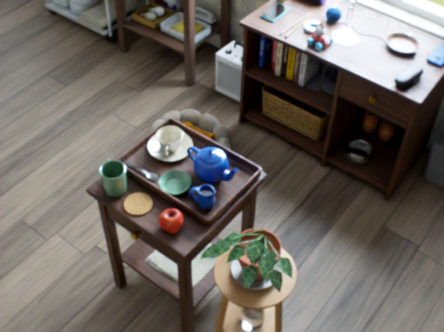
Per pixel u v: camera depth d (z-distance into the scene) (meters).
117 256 2.143
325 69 2.573
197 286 2.113
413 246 2.453
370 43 2.453
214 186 1.895
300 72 2.625
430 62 2.360
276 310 1.851
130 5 3.494
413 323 2.193
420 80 2.283
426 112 2.435
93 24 3.387
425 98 2.222
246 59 2.696
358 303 2.259
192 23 2.908
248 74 2.741
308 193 2.657
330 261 2.399
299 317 2.216
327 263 2.392
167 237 1.757
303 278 2.340
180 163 1.963
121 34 3.299
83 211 2.564
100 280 2.318
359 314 2.224
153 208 1.835
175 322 2.195
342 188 2.681
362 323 2.196
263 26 2.523
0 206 2.572
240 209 1.978
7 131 2.916
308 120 2.825
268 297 1.755
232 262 1.820
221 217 1.814
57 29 3.565
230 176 1.844
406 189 2.680
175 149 1.968
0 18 3.663
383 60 2.369
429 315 2.217
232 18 3.243
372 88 2.320
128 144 2.861
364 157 2.680
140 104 3.070
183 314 2.030
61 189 2.651
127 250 2.218
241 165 1.960
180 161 1.970
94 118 2.990
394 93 2.239
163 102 3.083
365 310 2.237
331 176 2.732
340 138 2.777
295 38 2.464
